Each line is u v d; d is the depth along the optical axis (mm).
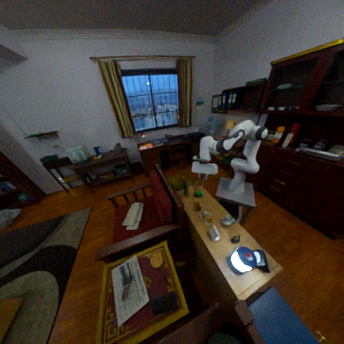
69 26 1270
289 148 1229
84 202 2039
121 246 743
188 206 932
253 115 1817
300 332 450
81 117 1941
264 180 1574
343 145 997
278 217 1328
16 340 697
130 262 714
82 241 1365
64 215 1785
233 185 1099
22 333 725
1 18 997
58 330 738
